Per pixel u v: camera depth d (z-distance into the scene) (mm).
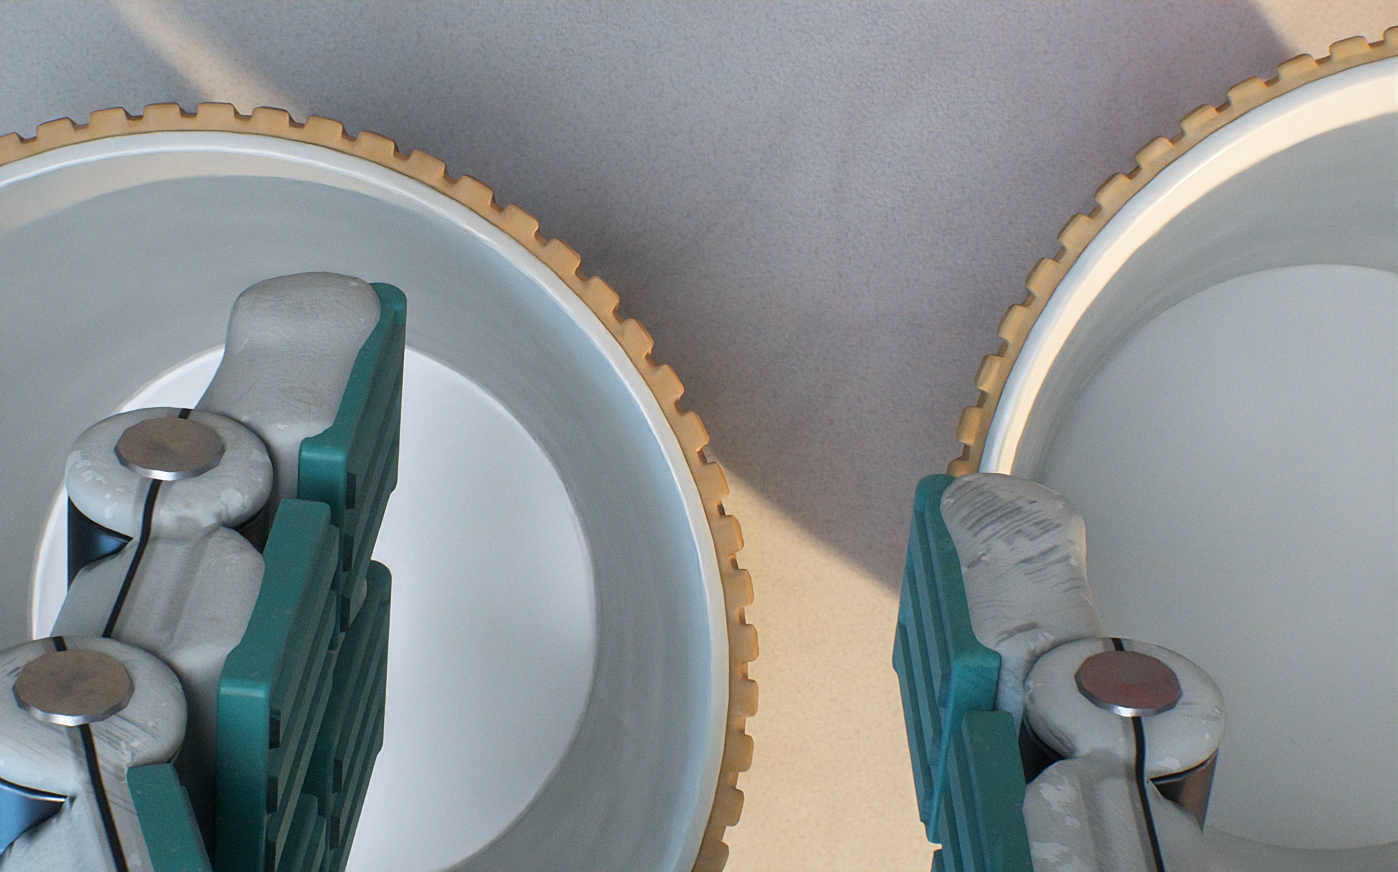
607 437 383
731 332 456
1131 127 454
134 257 394
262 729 254
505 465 454
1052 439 444
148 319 426
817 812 456
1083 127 454
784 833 456
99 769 243
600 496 420
